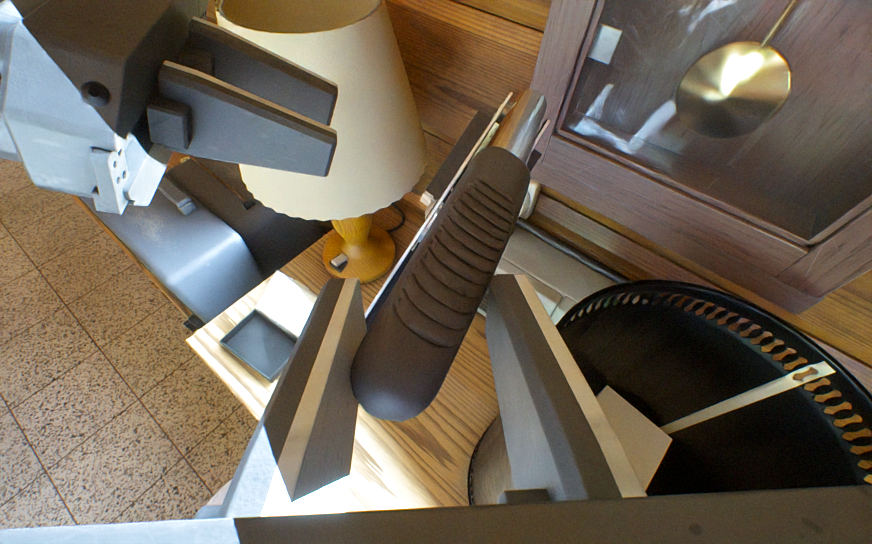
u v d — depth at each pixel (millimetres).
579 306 240
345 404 73
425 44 492
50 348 1425
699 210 282
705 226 286
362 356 74
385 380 71
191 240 644
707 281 459
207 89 127
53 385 1346
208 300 678
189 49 148
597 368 385
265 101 139
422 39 490
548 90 297
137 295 1571
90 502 1148
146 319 1509
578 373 60
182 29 142
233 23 317
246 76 161
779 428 266
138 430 1270
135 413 1301
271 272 829
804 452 249
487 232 99
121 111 102
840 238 236
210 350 573
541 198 541
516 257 518
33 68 92
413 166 454
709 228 285
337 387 66
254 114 135
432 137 608
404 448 504
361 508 463
